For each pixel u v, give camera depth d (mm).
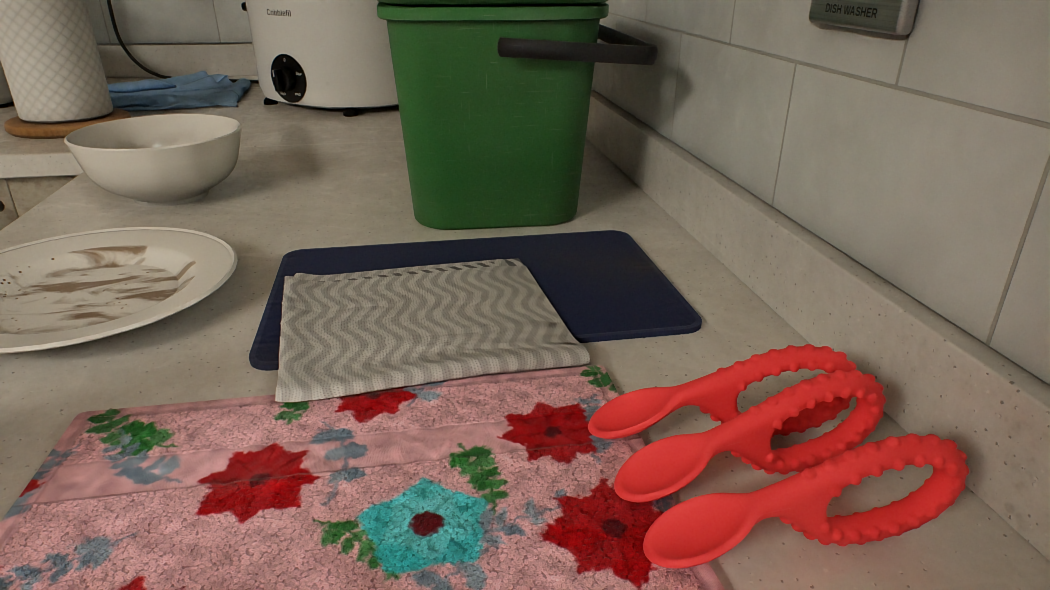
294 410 373
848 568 284
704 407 347
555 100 582
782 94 477
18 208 902
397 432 356
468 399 383
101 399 390
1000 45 306
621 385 403
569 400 382
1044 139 288
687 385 345
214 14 1372
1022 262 302
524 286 506
